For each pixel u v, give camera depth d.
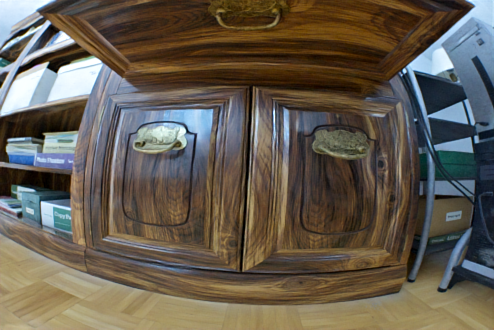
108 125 0.429
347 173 0.375
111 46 0.316
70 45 0.557
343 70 0.402
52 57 0.652
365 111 0.396
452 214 0.428
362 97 0.392
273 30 0.287
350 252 0.355
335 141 0.384
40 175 0.874
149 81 0.462
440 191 0.814
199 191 0.392
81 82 0.567
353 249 0.352
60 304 0.220
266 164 0.388
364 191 0.367
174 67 0.432
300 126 0.396
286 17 0.247
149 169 0.407
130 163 0.412
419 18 0.173
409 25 0.199
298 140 0.392
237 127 0.403
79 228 0.421
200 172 0.397
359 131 0.385
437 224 0.428
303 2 0.205
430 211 0.384
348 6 0.196
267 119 0.401
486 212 0.230
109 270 0.386
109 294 0.319
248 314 0.311
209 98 0.419
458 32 0.239
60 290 0.270
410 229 0.361
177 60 0.406
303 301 0.344
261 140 0.395
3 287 0.181
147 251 0.379
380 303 0.294
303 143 0.393
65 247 0.406
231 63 0.418
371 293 0.330
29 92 0.536
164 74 0.462
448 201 0.436
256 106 0.407
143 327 0.227
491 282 0.140
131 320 0.241
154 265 0.391
